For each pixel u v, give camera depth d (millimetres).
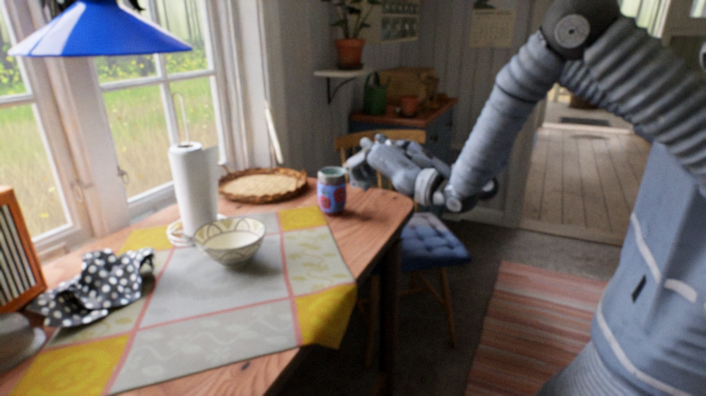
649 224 963
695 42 4499
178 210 1248
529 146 2556
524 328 1868
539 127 5407
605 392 1051
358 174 1082
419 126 1968
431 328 1878
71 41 626
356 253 1011
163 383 651
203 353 707
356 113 2140
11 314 794
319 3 1721
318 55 1780
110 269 885
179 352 710
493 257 2440
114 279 837
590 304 2025
